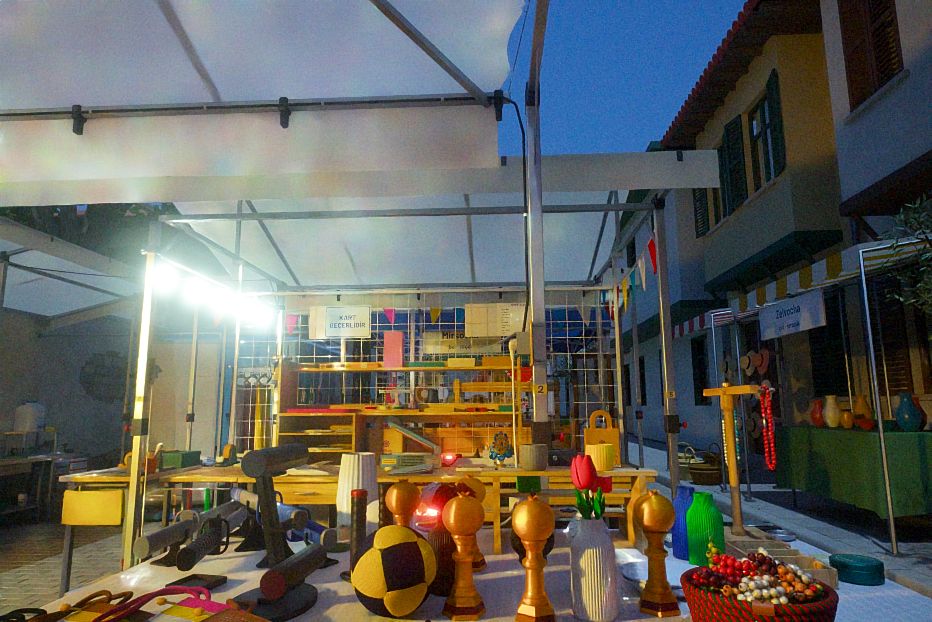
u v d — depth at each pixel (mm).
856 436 4356
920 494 4034
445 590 1012
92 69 1848
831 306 7342
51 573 3864
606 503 2711
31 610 928
